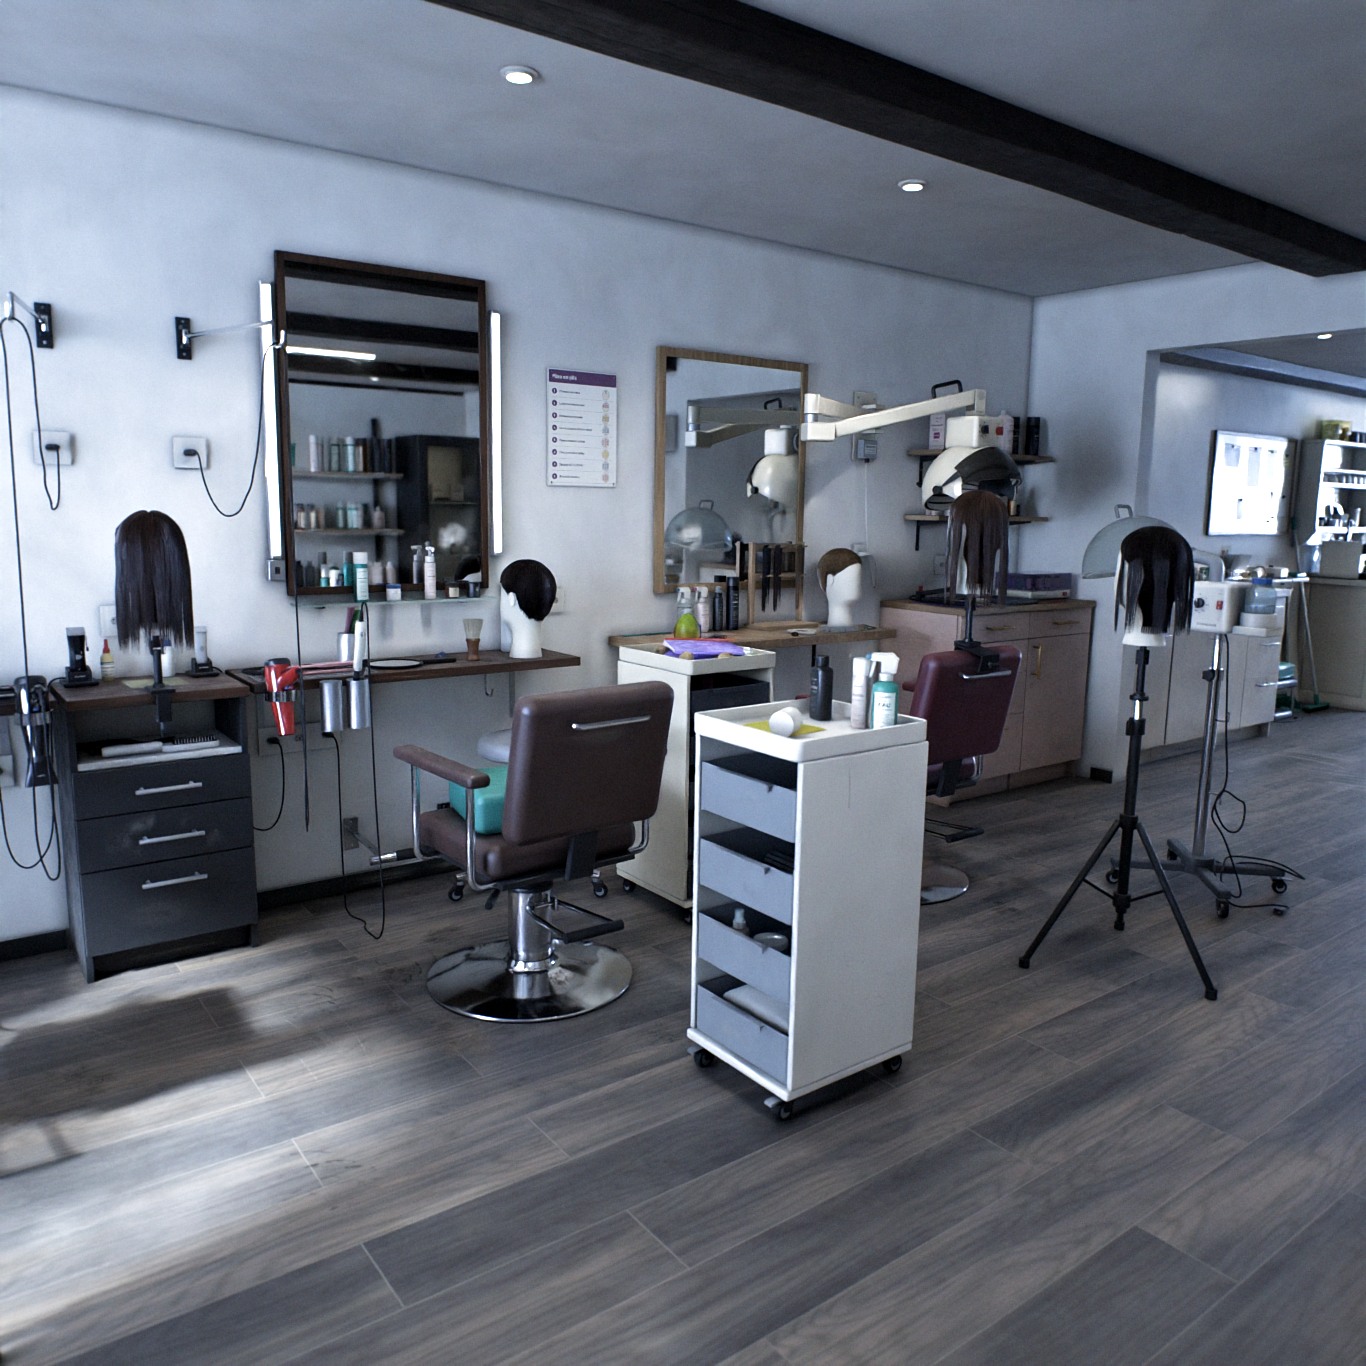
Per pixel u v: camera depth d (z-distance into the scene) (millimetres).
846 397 4788
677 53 2331
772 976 2338
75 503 3053
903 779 2397
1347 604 7491
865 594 5032
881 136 2837
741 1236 1985
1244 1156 2252
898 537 5113
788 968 2294
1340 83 2668
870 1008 2438
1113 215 3920
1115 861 3877
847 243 4421
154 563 2813
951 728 3542
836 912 2325
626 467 4148
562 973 3000
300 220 3311
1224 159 3269
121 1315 1759
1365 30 2370
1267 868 3809
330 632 3546
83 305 2997
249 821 3151
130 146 3011
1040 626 5085
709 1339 1735
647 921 3489
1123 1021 2849
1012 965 3193
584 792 2706
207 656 3325
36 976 3003
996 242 4355
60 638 3077
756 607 4641
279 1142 2249
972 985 3055
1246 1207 2085
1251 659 6231
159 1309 1774
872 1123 2359
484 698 3919
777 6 2325
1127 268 4769
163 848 3017
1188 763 5813
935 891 3742
